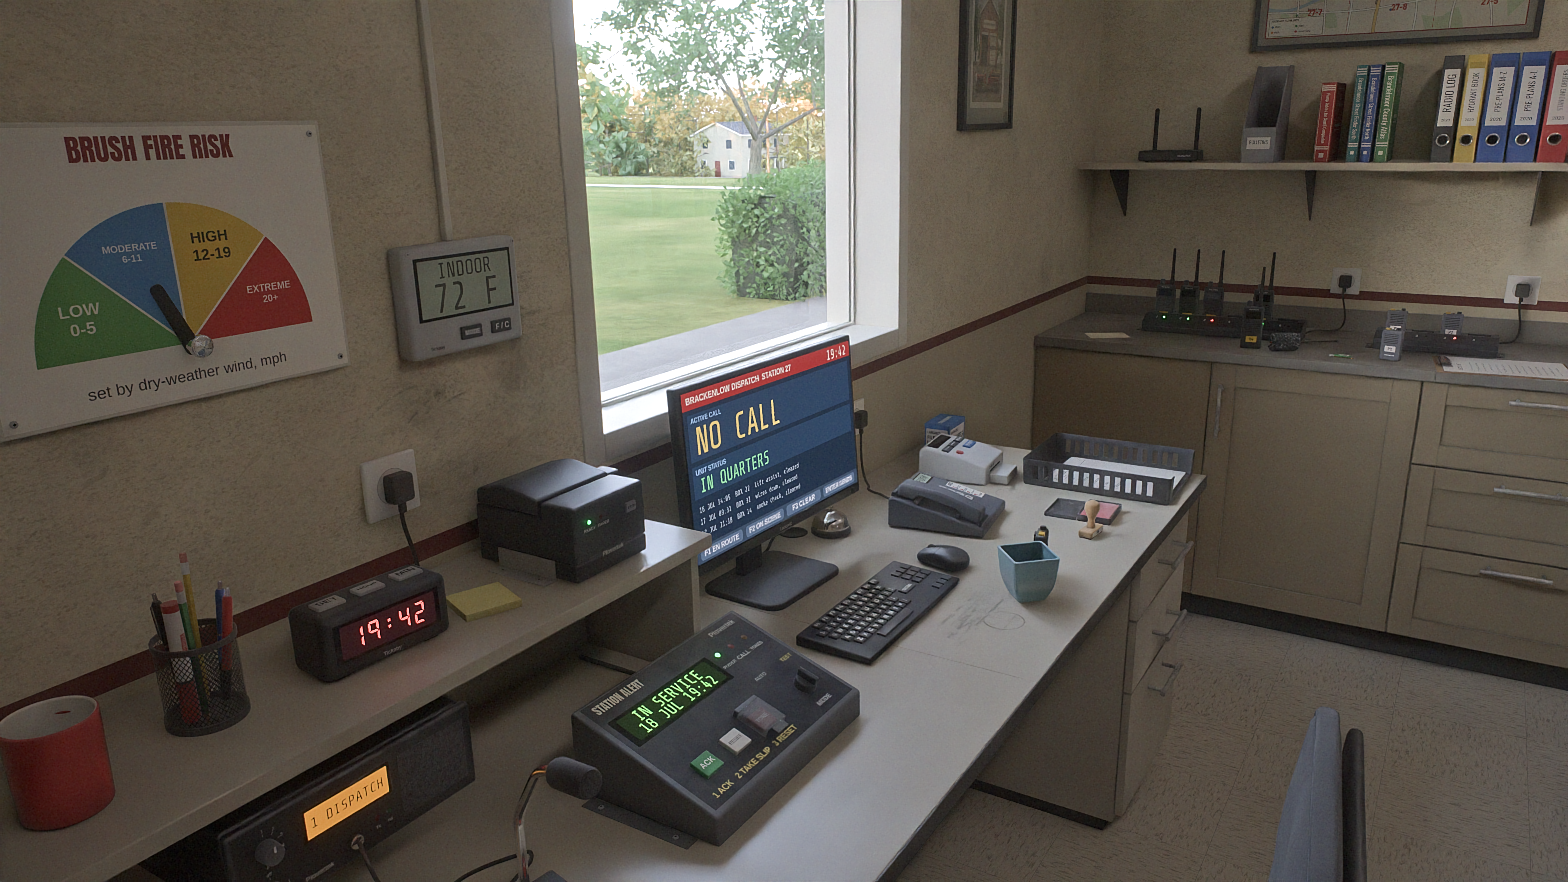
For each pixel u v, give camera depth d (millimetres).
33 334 1080
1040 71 3323
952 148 2864
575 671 1747
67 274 1099
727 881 1256
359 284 1400
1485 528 3058
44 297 1084
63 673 1160
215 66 1208
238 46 1227
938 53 2718
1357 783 1204
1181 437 3438
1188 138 3703
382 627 1271
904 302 2738
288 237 1295
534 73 1602
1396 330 3107
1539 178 3100
